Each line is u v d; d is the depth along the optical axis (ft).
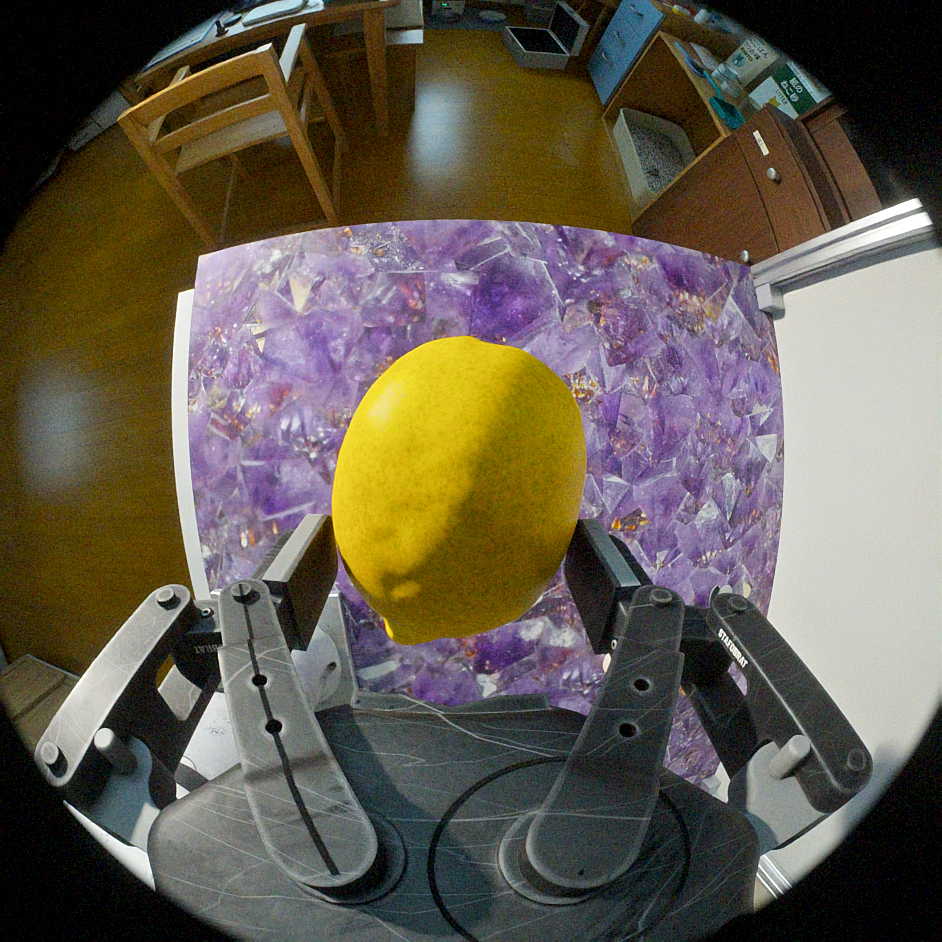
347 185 3.545
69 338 3.172
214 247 2.895
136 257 3.243
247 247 1.326
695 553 1.674
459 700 1.602
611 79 3.115
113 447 3.458
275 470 1.432
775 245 1.844
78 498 3.411
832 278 1.125
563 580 1.602
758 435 1.670
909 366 0.790
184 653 0.206
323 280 1.387
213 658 0.217
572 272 1.495
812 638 1.390
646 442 1.593
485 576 0.282
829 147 1.097
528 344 1.501
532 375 0.299
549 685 1.645
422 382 0.293
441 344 0.319
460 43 3.386
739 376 1.629
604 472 1.581
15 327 2.851
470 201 3.726
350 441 0.320
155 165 1.520
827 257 1.034
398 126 3.513
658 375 1.575
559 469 0.293
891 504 0.965
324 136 3.415
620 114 3.352
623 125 3.400
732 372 1.622
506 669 1.612
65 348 3.174
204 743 0.640
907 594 0.809
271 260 1.349
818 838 0.708
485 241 1.444
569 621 1.623
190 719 0.184
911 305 0.691
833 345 1.239
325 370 1.423
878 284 0.848
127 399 3.440
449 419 0.274
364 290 1.411
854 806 0.610
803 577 1.531
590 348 1.531
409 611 0.305
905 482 0.881
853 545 1.194
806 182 1.316
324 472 1.456
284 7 1.103
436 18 3.155
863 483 1.143
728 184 2.061
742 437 1.657
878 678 0.858
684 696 1.765
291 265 1.363
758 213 1.884
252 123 1.833
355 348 1.429
